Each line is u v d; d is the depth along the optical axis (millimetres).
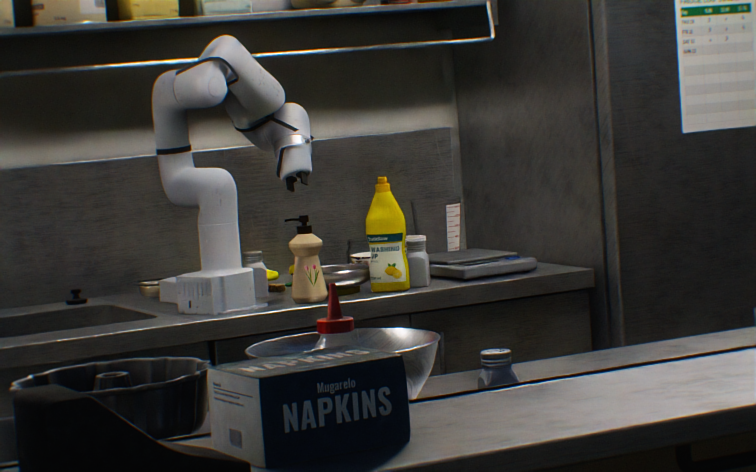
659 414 2063
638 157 4198
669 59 4221
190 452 1888
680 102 4239
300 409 1945
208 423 2733
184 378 2516
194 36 4436
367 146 4629
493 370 2555
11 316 4140
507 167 4556
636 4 4176
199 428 2582
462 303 4086
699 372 2297
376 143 4639
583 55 4219
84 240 4332
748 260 4342
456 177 4754
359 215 4629
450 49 4729
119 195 4363
